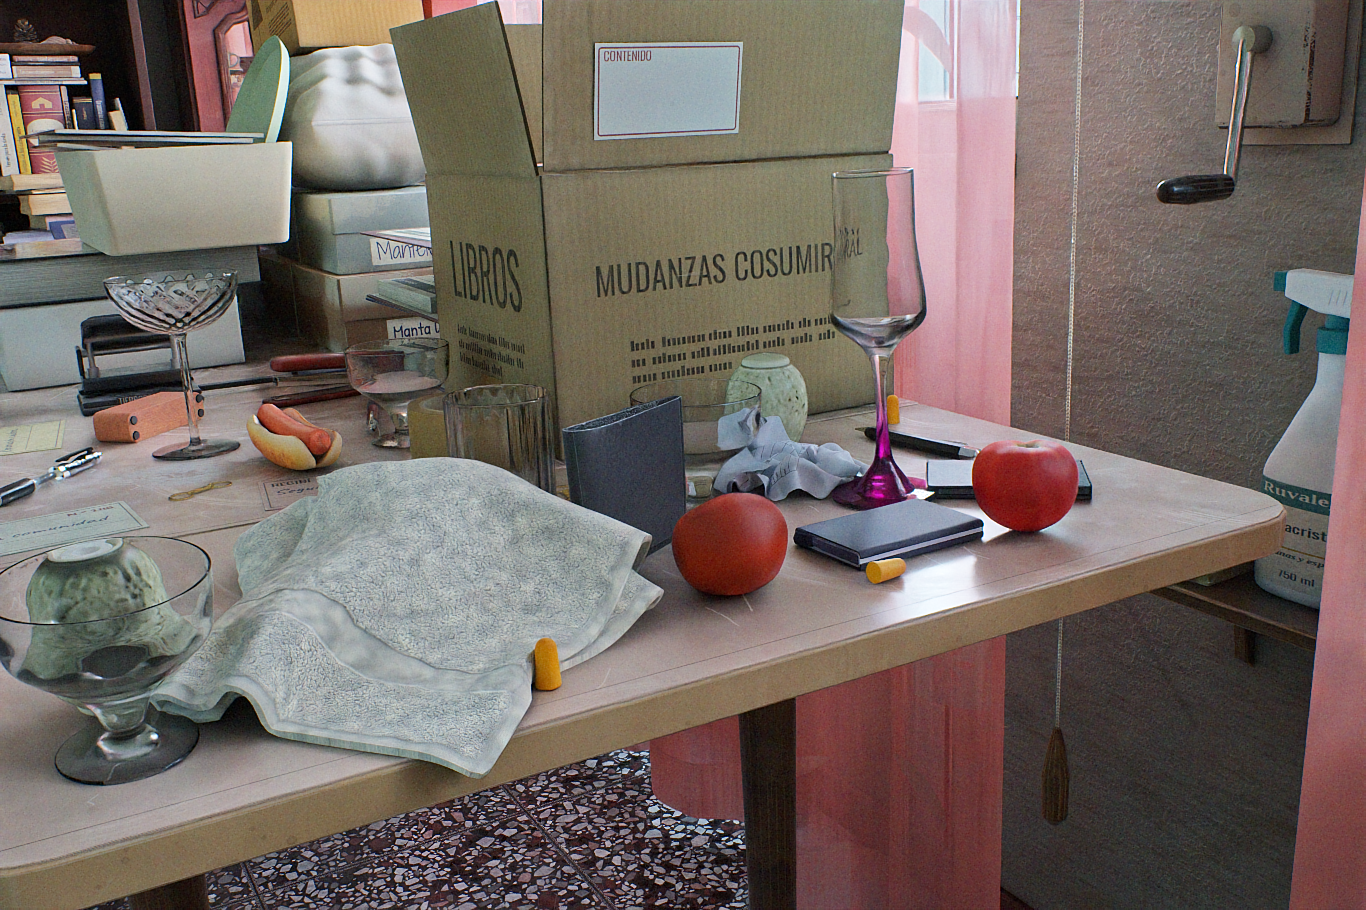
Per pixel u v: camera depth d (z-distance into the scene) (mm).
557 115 953
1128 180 1248
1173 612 1288
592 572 677
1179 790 1320
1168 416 1253
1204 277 1191
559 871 1801
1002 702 1300
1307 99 1024
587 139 972
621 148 989
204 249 1521
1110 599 748
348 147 1570
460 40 1003
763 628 670
